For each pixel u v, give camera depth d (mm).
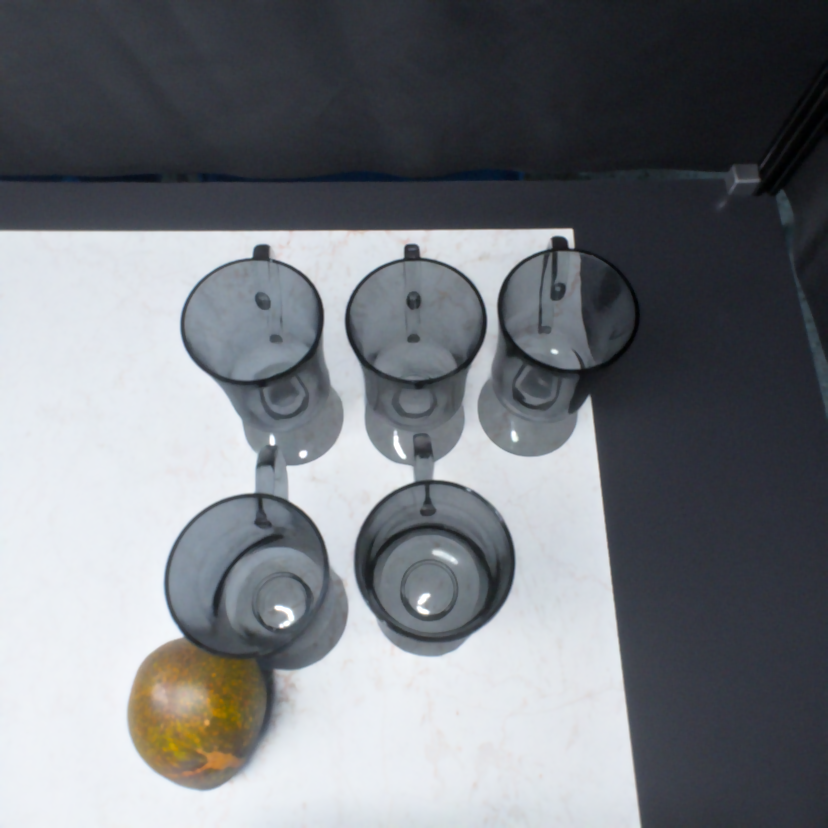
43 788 441
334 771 445
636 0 463
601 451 522
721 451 522
